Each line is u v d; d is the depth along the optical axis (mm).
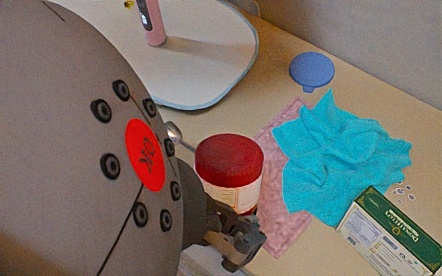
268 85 815
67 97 89
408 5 671
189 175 274
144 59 792
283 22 896
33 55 89
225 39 806
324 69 821
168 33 832
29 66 86
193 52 802
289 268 631
